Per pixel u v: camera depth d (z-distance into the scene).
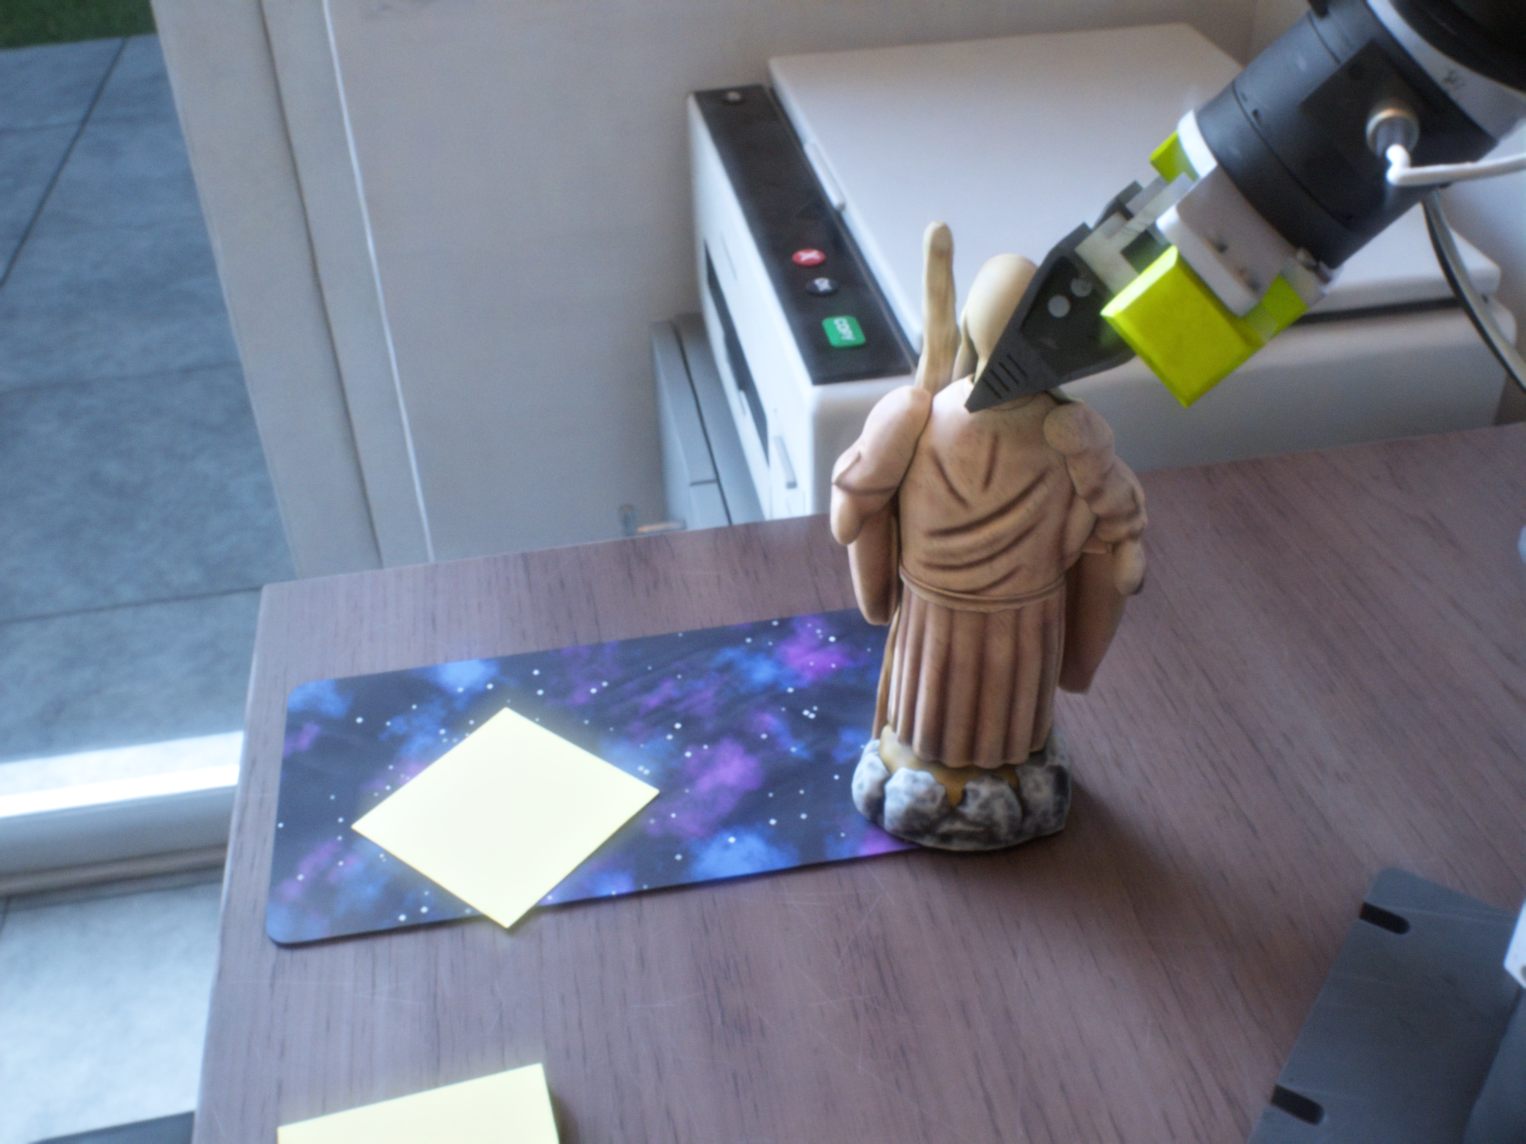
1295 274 0.375
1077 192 0.836
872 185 0.852
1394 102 0.342
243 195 1.157
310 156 1.137
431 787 0.554
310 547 1.349
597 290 1.154
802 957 0.491
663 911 0.508
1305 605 0.624
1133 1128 0.437
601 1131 0.442
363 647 0.623
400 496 1.321
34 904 1.499
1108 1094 0.446
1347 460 0.708
